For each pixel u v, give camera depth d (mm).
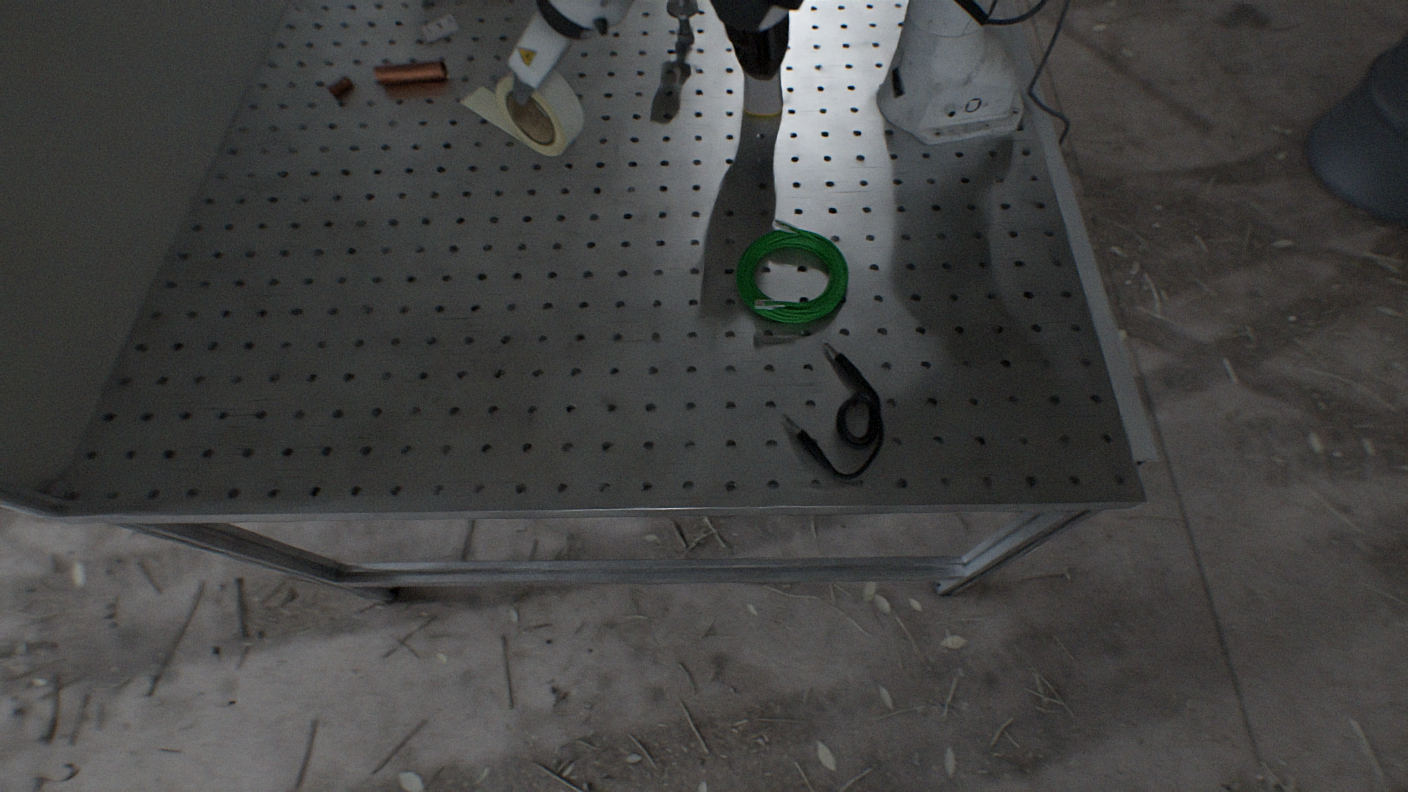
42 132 737
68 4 768
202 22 959
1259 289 1648
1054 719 1234
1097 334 793
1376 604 1306
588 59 1048
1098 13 2148
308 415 777
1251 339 1584
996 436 735
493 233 893
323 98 1028
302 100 1028
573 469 734
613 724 1256
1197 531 1382
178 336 834
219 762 1250
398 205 922
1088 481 708
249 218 920
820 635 1315
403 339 820
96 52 801
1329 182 1784
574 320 824
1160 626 1301
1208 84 1982
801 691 1270
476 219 905
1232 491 1418
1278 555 1355
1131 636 1295
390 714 1277
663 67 1034
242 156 976
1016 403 760
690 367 792
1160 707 1237
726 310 823
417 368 801
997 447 729
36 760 1262
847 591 1352
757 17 522
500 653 1320
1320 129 1829
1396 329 1583
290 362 811
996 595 1338
